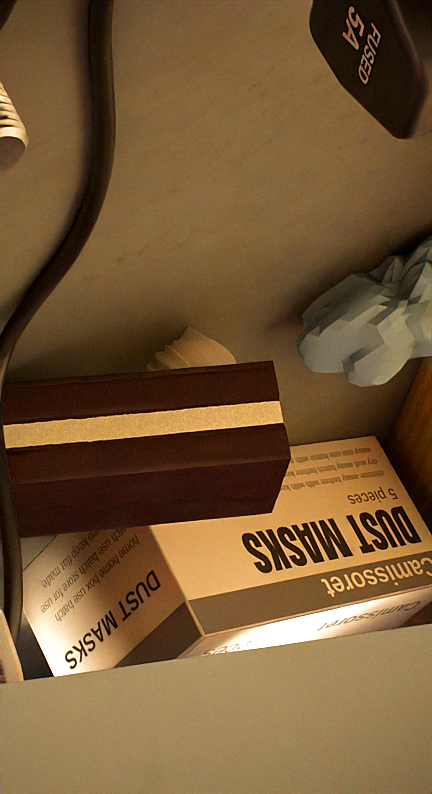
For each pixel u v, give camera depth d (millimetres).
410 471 943
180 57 561
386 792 117
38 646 989
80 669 853
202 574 813
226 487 696
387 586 878
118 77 555
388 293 742
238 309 737
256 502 714
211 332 744
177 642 804
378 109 450
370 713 124
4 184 578
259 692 127
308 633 866
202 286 704
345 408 890
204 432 682
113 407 682
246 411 687
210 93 587
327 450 912
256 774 120
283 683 128
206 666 130
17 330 646
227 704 127
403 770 119
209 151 618
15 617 623
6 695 131
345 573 866
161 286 688
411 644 129
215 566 821
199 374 691
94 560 840
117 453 674
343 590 859
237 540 838
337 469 908
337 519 886
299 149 646
